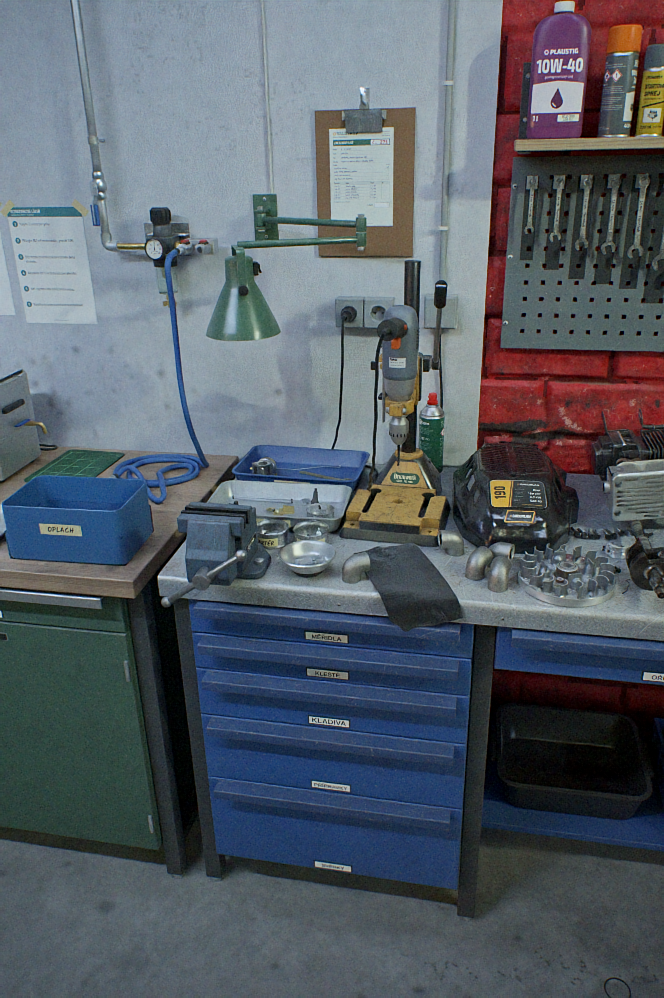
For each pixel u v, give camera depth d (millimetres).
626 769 2076
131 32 1805
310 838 1808
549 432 2005
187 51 1798
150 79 1838
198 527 1449
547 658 1491
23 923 1874
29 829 1972
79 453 2208
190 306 2044
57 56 1857
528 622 1450
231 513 1464
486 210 1812
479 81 1709
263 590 1535
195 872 1996
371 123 1768
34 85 1894
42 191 1996
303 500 1849
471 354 1954
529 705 2194
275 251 1944
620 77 1560
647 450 1717
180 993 1710
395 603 1472
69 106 1898
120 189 1956
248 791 1754
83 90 1815
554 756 2145
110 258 2034
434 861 1762
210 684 1634
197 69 1809
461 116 1744
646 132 1586
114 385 2180
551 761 2128
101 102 1880
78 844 2084
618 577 1528
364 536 1691
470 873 1783
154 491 1959
